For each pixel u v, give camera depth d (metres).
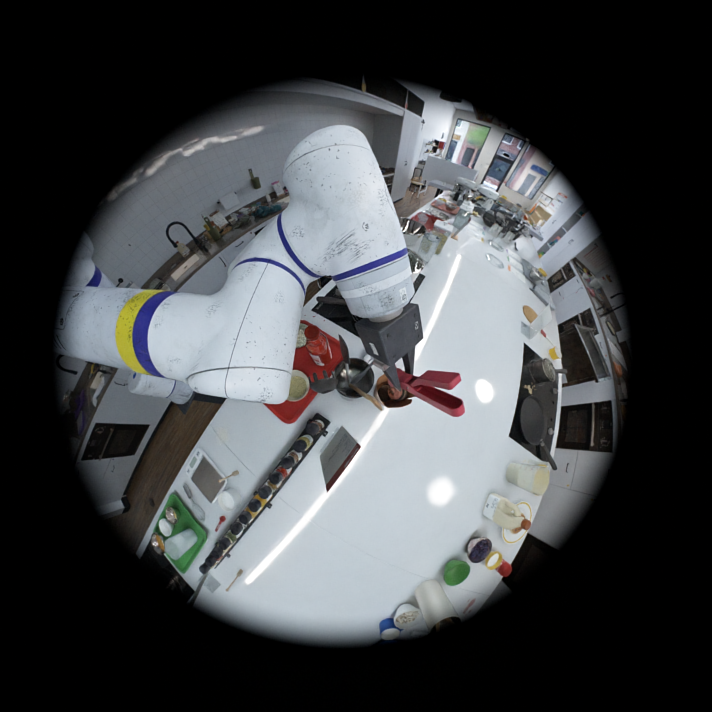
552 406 0.496
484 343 0.643
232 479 0.470
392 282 0.144
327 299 0.627
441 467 0.472
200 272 1.101
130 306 0.074
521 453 0.446
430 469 0.473
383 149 1.884
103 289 0.068
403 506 0.430
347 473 0.486
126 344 0.073
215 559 0.268
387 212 0.108
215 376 0.089
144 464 1.175
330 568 0.343
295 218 0.117
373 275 0.139
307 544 0.384
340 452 0.403
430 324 0.683
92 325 0.057
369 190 0.093
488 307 0.724
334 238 0.123
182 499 0.416
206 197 0.982
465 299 0.741
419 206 3.218
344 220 0.108
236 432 0.538
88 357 0.064
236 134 0.688
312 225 0.117
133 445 1.018
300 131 1.039
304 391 0.566
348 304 0.190
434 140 2.944
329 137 0.063
